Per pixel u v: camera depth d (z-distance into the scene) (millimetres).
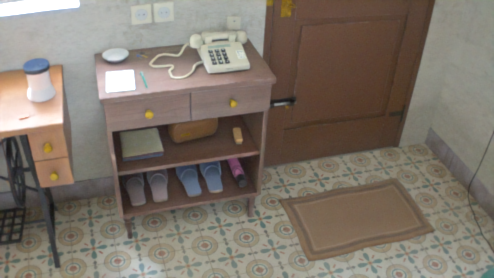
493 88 2452
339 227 2489
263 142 2231
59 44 2054
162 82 1940
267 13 2263
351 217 2547
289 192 2683
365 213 2574
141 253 2303
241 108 2063
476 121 2617
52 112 1802
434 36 2619
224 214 2532
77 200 2550
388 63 2649
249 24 2268
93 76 2190
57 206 2507
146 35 2152
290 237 2432
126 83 1910
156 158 2194
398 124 2937
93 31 2068
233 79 1982
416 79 2767
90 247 2311
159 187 2374
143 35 2148
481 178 2639
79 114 2280
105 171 2513
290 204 2597
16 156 2101
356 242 2408
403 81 2750
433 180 2816
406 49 2622
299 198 2635
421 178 2825
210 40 2073
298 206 2588
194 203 2327
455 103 2767
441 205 2653
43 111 1804
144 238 2377
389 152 3003
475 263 2335
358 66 2603
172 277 2206
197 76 1988
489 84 2476
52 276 2162
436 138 2969
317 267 2291
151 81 1942
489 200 2582
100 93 1860
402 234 2460
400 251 2385
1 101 1846
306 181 2760
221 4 2170
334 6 2343
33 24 1967
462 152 2768
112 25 2078
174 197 2350
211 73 2011
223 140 2319
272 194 2665
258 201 2618
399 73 2707
